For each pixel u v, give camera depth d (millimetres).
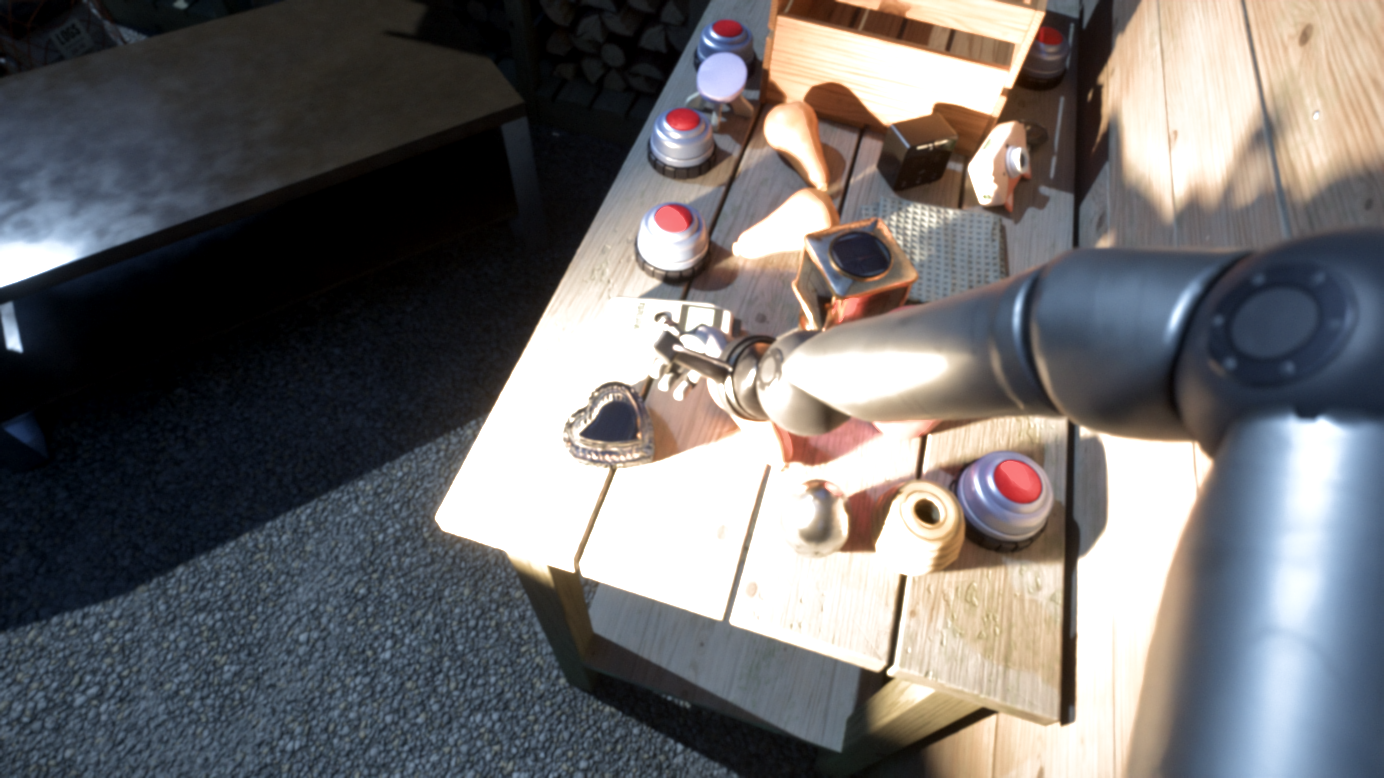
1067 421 757
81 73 1555
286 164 1429
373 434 1612
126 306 1575
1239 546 207
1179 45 772
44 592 1402
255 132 1476
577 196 2035
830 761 1180
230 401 1643
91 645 1354
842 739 1112
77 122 1472
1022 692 611
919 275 842
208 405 1635
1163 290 258
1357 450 195
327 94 1548
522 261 1899
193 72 1571
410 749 1281
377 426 1623
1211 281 249
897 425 707
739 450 724
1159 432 281
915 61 898
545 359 773
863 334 413
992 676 617
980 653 627
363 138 1478
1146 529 576
